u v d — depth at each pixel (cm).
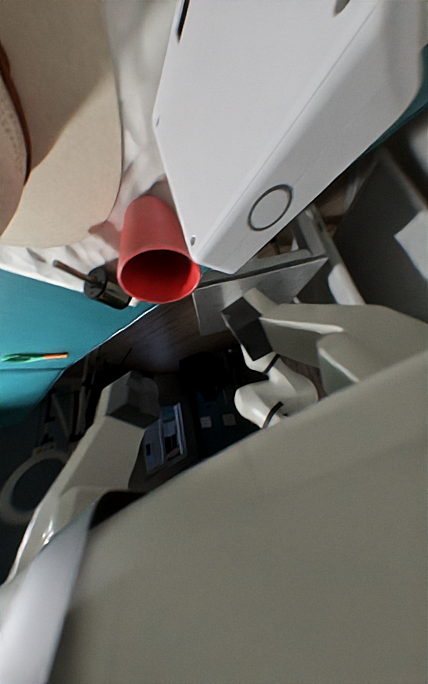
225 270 15.5
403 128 57.0
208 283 49.7
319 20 7.1
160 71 15.3
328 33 6.9
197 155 12.5
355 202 72.9
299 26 7.6
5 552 241.9
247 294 6.2
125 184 21.2
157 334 236.9
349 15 6.5
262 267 50.3
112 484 5.9
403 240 59.3
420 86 20.6
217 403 529.0
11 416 98.8
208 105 11.5
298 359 5.7
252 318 5.4
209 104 11.4
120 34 13.9
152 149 19.0
